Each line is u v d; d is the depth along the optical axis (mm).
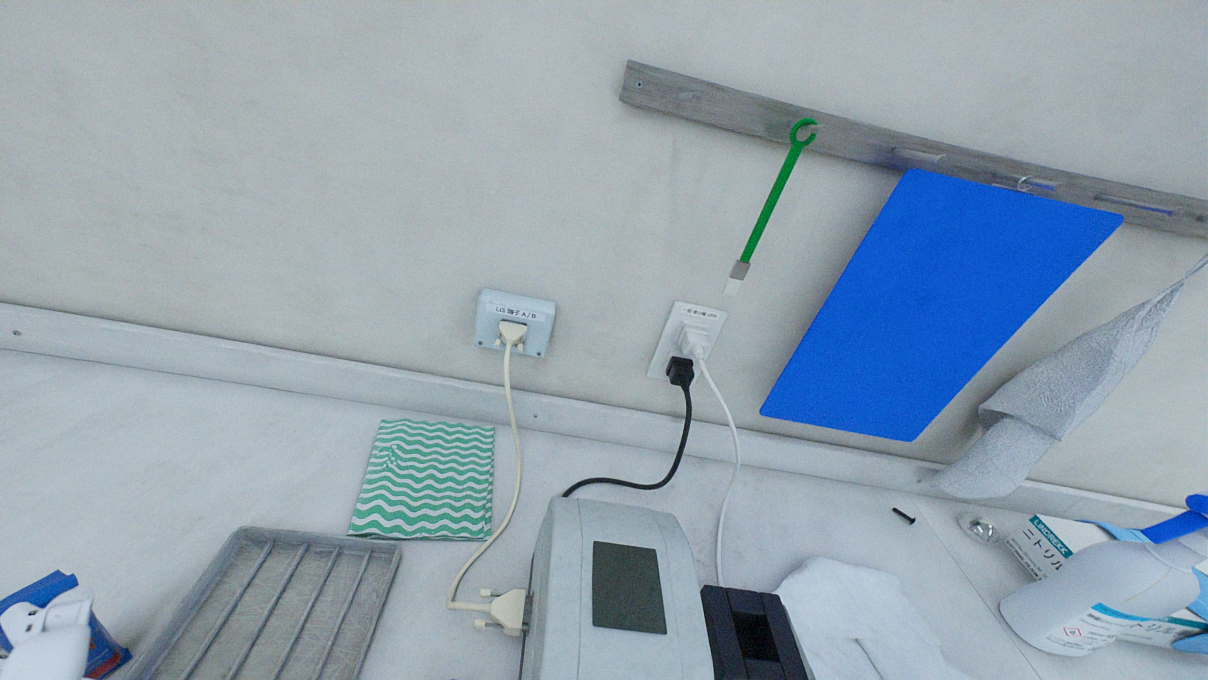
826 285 553
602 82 432
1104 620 526
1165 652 614
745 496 651
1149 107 454
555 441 651
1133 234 523
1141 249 533
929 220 459
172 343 570
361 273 540
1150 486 757
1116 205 491
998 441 607
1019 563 674
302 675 382
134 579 414
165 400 563
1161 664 598
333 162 471
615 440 670
